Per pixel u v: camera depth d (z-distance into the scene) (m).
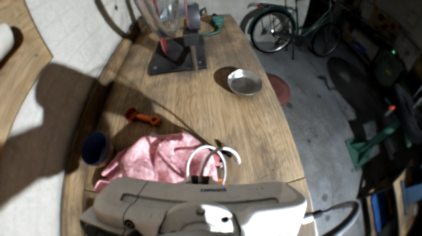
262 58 2.029
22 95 0.132
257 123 0.392
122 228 0.077
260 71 0.514
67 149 0.275
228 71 0.517
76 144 0.298
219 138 0.373
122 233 0.072
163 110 0.430
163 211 0.095
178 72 0.526
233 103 0.434
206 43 0.638
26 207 0.091
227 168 0.328
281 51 2.153
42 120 0.200
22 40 0.109
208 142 0.367
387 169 0.879
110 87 0.501
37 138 0.178
